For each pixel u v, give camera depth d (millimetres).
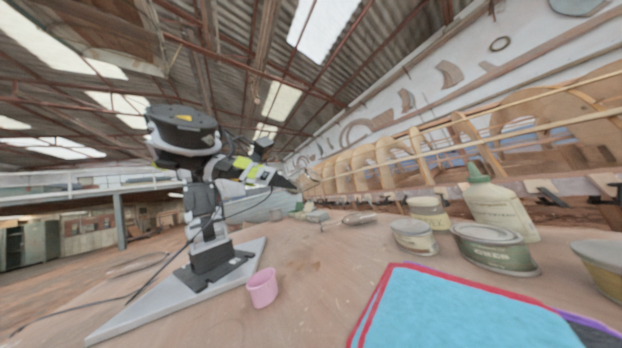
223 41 3226
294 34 3176
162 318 214
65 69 3149
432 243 242
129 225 5952
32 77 3090
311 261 292
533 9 2348
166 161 180
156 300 244
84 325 233
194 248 316
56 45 2740
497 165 875
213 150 186
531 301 126
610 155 716
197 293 239
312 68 4078
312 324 159
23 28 2440
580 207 1227
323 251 325
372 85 4848
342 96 5309
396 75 4047
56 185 3490
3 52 2604
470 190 267
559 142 2391
